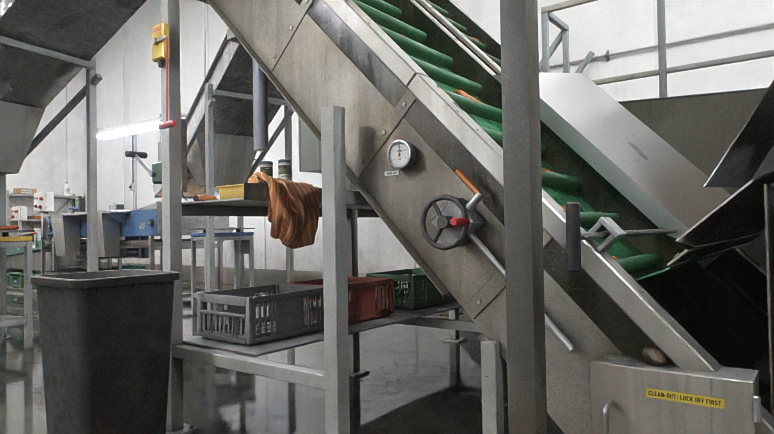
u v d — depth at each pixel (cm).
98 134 662.6
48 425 174.9
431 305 289.1
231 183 495.0
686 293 182.1
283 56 186.3
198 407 236.0
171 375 204.3
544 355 115.7
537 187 115.1
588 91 211.5
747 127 108.4
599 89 213.0
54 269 656.7
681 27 441.0
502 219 138.5
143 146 914.2
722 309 176.0
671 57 445.1
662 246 186.5
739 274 253.0
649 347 112.3
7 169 361.0
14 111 359.3
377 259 621.8
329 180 157.7
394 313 267.4
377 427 208.6
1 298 378.9
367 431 204.6
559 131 201.7
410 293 276.7
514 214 114.5
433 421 214.0
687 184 188.4
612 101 209.7
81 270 646.8
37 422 220.6
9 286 760.5
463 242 141.6
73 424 164.4
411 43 210.3
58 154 988.6
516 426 114.0
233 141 490.2
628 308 114.7
